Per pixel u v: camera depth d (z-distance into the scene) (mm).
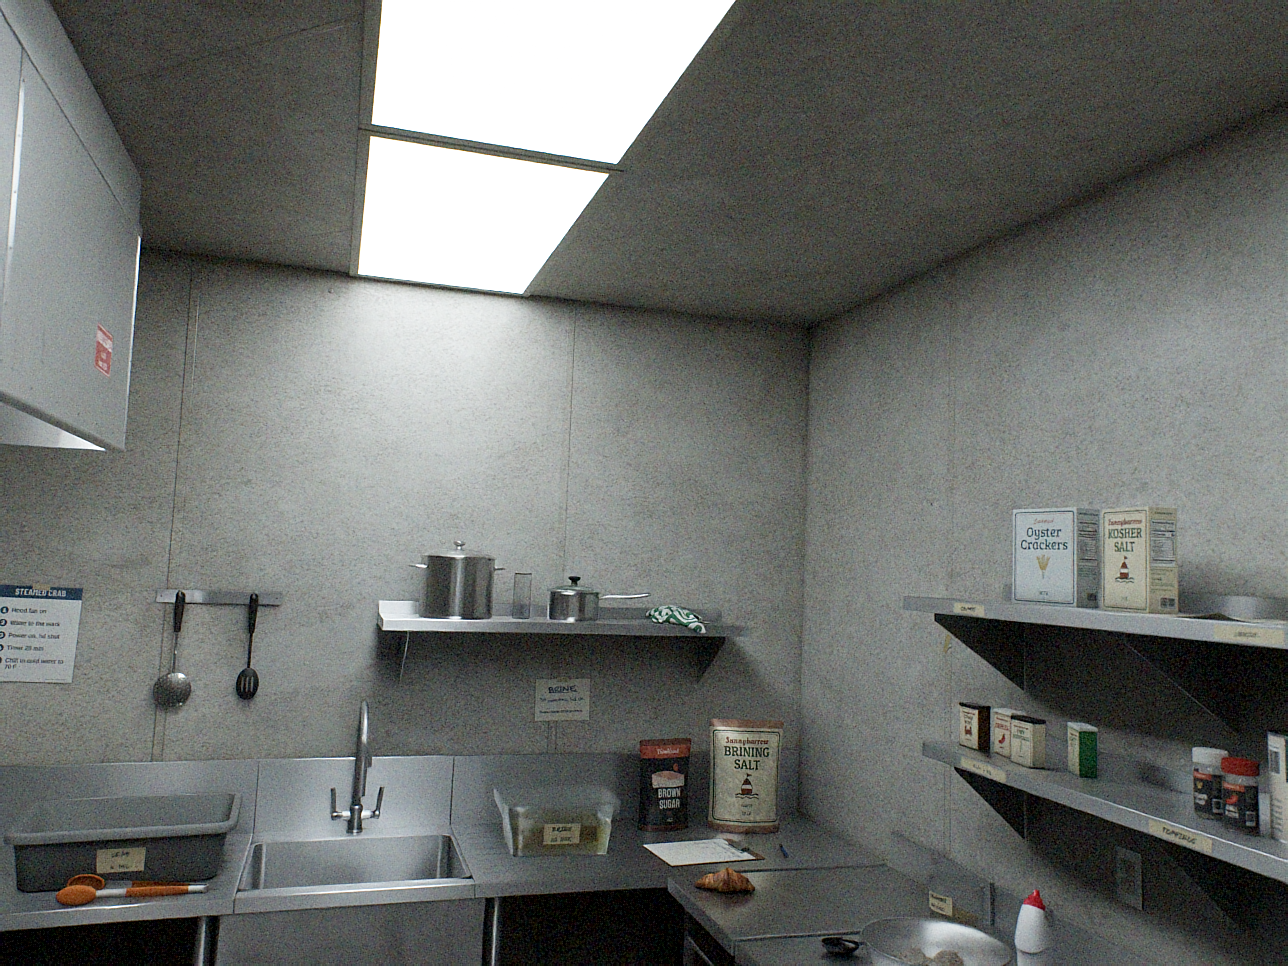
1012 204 2537
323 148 2361
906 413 3175
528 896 3417
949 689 2870
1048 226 2594
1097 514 2185
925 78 1917
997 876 2629
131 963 3070
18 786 3002
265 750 3212
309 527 3294
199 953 2589
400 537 3374
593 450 3587
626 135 2188
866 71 1897
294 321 3324
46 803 2878
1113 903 2253
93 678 3089
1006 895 2567
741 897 2725
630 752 3540
